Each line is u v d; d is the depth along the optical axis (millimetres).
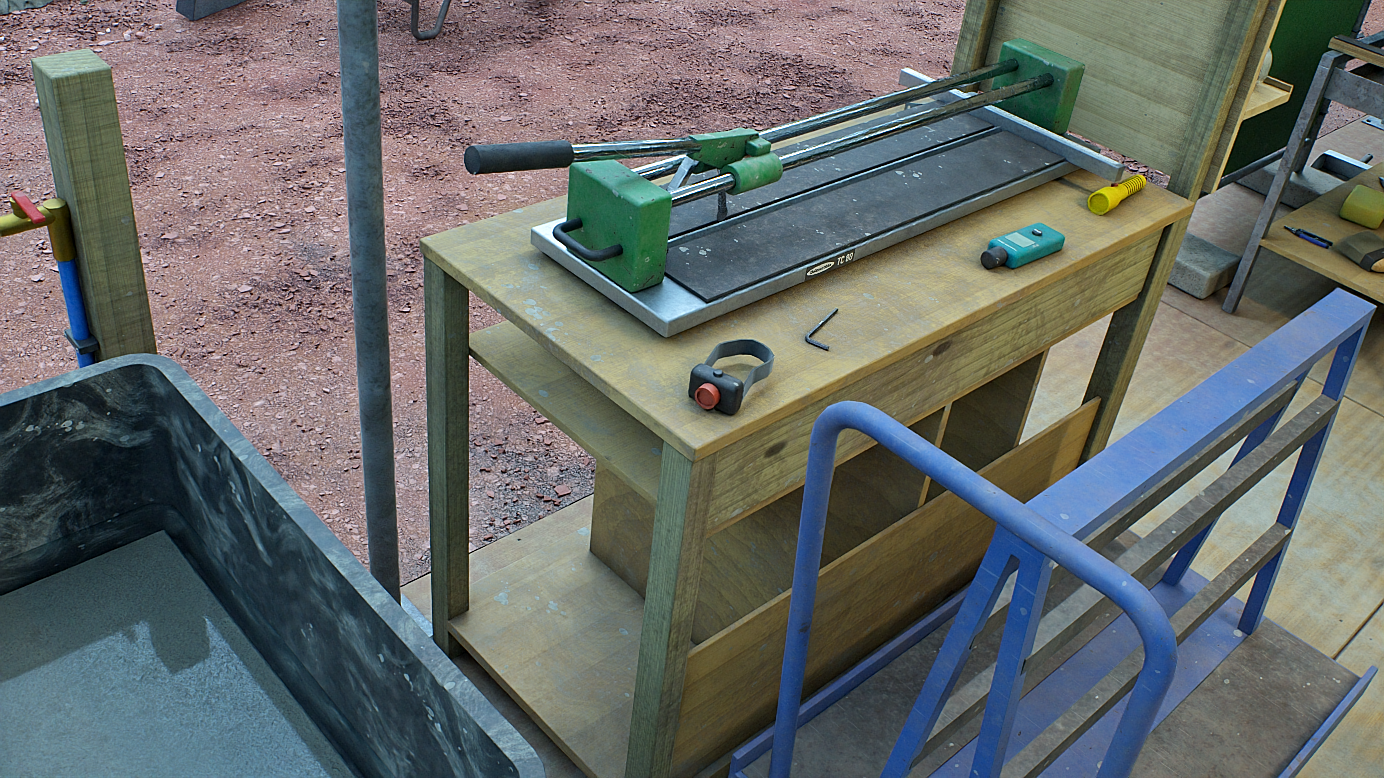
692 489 1424
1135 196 2055
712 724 1814
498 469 2557
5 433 1575
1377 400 3137
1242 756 1852
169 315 2878
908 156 1987
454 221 3382
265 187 3431
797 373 1519
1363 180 3709
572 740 1893
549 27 4685
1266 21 1928
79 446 1657
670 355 1522
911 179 1907
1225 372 1567
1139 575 1494
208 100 3851
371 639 1376
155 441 1723
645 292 1563
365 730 1472
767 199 1798
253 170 3503
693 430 1404
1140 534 2599
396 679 1357
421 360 2837
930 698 1450
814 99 4377
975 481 1140
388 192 3478
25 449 1604
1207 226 3871
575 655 2034
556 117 4015
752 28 4910
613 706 1956
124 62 4027
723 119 4141
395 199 3449
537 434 2663
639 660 1633
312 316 2938
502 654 2018
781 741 1611
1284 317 3442
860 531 2081
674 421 1414
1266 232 3285
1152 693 1068
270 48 4244
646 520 2064
